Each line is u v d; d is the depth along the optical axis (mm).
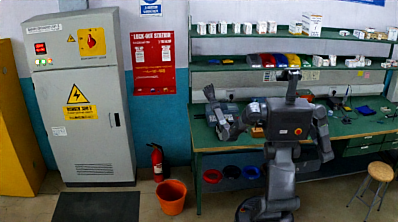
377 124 2471
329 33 2519
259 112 1758
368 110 2661
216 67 2458
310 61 2540
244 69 2443
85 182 2861
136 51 2508
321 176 2793
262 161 3041
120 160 2727
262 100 2614
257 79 2771
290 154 1868
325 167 2917
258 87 2795
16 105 2431
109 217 2551
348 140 2403
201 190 2464
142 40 2496
